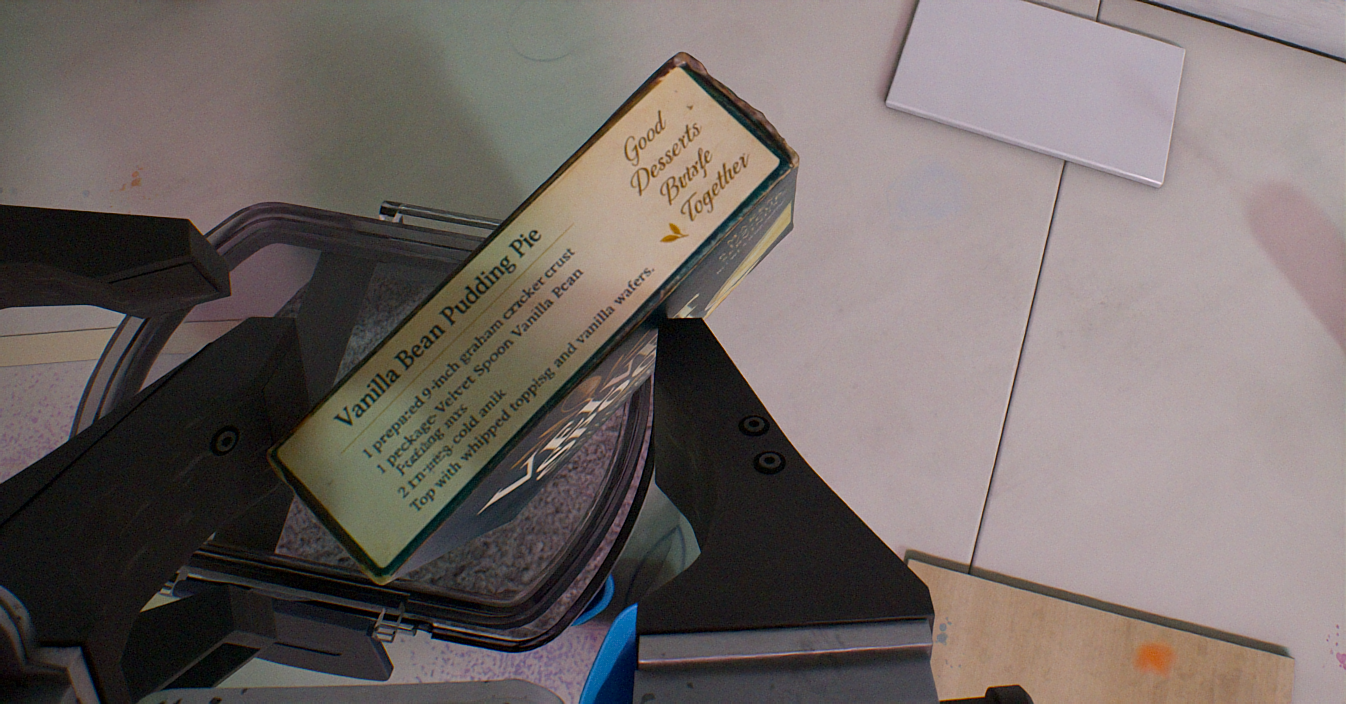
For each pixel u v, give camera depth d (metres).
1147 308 0.624
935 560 0.547
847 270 0.620
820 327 0.602
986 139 0.669
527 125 0.647
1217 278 0.636
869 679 0.132
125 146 0.617
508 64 0.666
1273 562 0.559
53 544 0.134
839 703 0.129
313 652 0.312
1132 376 0.603
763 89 0.673
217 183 0.611
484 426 0.182
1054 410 0.590
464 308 0.187
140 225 0.212
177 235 0.212
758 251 0.249
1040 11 0.710
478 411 0.182
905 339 0.603
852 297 0.612
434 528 0.177
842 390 0.586
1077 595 0.544
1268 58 0.717
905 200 0.644
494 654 0.507
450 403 0.182
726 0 0.703
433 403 0.182
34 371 0.549
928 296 0.616
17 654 0.115
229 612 0.179
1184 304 0.627
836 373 0.590
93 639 0.123
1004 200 0.650
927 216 0.640
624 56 0.676
